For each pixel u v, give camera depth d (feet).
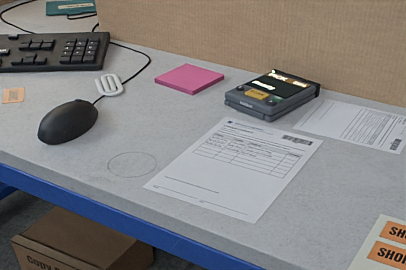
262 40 2.810
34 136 2.433
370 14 2.430
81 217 5.394
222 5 2.810
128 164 2.243
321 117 2.548
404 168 2.202
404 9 2.339
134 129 2.475
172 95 2.749
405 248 1.815
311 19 2.595
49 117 2.375
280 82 2.671
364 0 2.406
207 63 3.069
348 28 2.524
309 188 2.097
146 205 2.020
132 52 3.209
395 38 2.436
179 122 2.524
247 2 2.722
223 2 2.796
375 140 2.376
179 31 3.063
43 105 2.673
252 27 2.795
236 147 2.340
